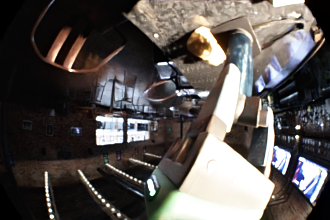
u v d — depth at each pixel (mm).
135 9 131
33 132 2268
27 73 938
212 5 110
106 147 6850
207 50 181
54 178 2773
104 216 2094
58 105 3878
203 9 125
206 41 166
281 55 152
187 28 187
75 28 749
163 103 6153
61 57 1206
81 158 4924
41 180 1866
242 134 9428
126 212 2979
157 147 12950
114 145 7530
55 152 3397
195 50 187
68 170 3857
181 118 9762
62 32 230
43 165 2398
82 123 5397
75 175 4181
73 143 4636
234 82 52
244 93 68
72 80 2326
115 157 7435
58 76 1855
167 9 136
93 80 2405
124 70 2259
